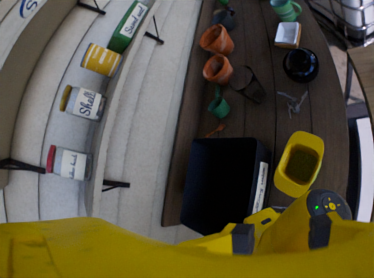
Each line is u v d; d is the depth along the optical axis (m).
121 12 0.500
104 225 0.057
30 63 0.256
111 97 0.316
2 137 0.192
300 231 0.108
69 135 0.402
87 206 0.327
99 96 0.346
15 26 0.193
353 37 0.545
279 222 0.155
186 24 0.746
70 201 0.382
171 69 0.675
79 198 0.413
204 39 0.692
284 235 0.131
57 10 0.245
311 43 0.370
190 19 0.768
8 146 0.233
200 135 0.710
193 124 0.714
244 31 0.640
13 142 0.264
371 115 0.246
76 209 0.390
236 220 0.430
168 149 0.663
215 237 0.059
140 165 0.572
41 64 0.320
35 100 0.318
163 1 0.644
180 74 0.721
